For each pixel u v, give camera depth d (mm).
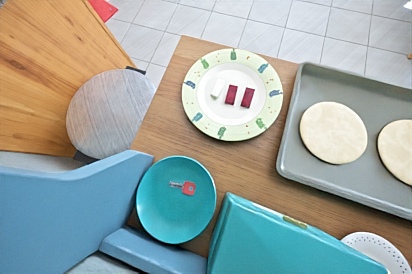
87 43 690
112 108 576
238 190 308
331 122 325
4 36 458
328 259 175
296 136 327
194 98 344
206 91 355
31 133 593
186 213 297
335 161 306
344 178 302
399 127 316
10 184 107
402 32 1352
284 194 302
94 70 761
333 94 346
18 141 563
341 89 348
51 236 150
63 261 174
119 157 230
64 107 680
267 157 321
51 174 145
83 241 196
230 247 182
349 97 342
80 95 610
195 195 305
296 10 1465
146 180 298
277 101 329
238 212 191
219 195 307
